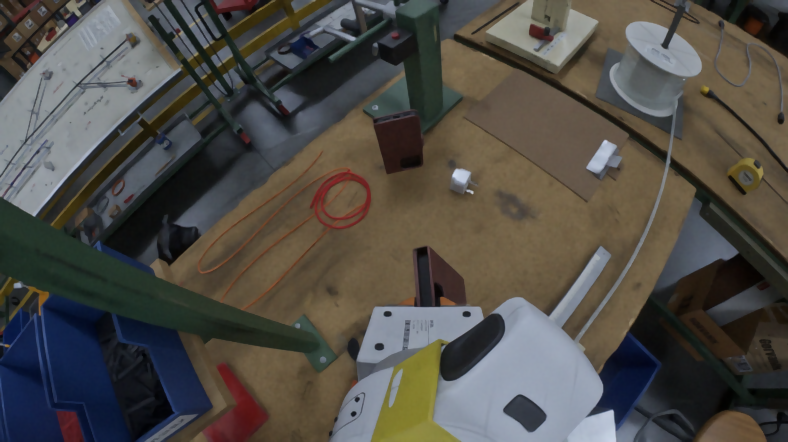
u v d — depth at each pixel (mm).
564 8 612
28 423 194
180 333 257
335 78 2177
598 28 694
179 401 189
